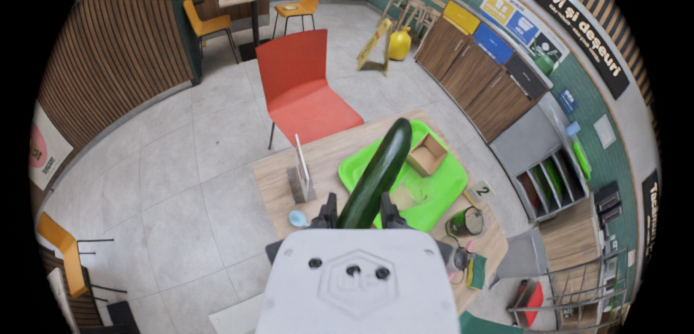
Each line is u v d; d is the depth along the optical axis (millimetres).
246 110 1439
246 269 959
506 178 1807
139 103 1087
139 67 848
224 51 1741
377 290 79
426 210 543
